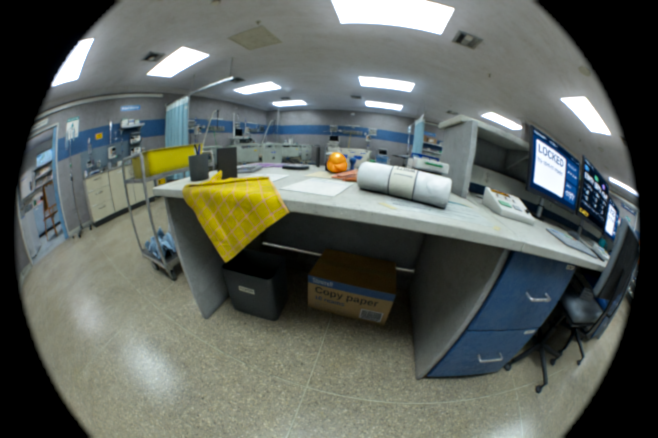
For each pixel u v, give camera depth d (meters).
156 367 0.501
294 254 1.350
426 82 2.740
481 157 0.800
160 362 0.535
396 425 0.448
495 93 1.929
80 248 1.020
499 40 0.650
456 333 0.481
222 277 0.984
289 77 3.417
